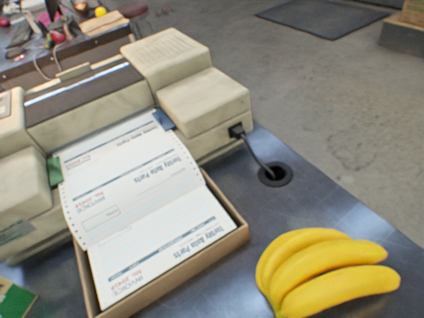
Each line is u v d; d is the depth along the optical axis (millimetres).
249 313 403
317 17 3592
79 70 657
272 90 2595
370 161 1808
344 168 1805
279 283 356
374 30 3074
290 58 2966
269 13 4000
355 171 1773
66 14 1927
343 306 388
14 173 493
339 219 482
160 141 559
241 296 421
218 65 3149
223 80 593
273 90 2592
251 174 590
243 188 568
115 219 478
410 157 1774
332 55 2853
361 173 1754
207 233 467
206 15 4455
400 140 1888
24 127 533
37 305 469
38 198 457
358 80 2464
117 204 480
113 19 1555
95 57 1513
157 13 4851
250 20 3956
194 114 524
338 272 340
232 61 3157
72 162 559
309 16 3662
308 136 2075
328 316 383
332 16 3526
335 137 2018
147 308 433
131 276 437
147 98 620
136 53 675
